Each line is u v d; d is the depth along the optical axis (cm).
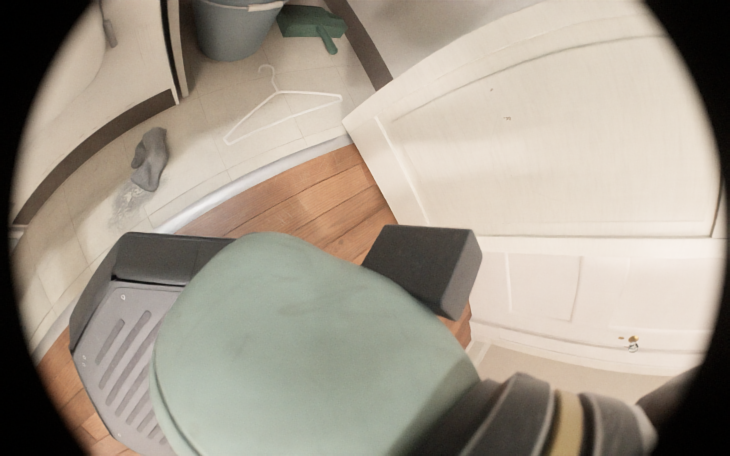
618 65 8.6
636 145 12.8
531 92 23.1
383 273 5.6
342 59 59.6
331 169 58.9
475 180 42.5
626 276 35.1
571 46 13.1
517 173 34.3
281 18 41.4
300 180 53.6
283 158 50.2
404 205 64.4
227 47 31.9
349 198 63.0
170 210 34.0
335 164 59.7
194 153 36.7
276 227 50.0
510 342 91.3
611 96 12.7
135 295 14.4
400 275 5.2
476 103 31.6
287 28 42.5
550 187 30.3
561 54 15.1
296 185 52.9
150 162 28.3
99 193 21.1
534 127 26.5
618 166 17.3
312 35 51.1
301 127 52.8
